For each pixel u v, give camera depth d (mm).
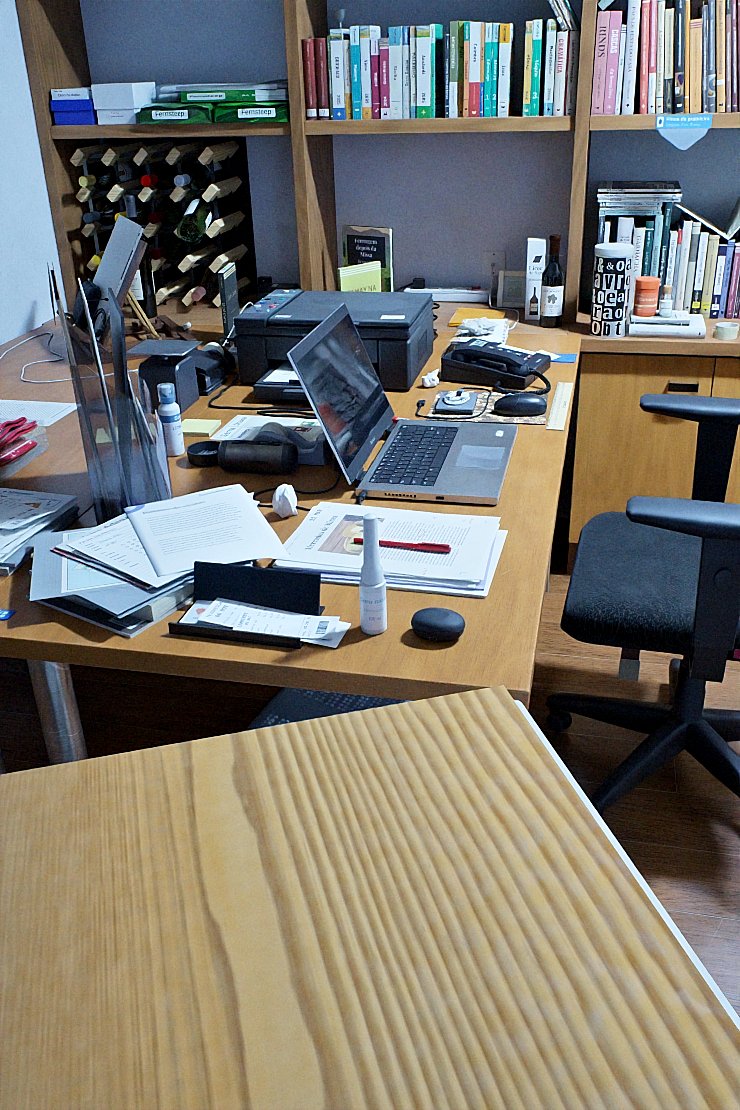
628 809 2022
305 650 1224
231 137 2968
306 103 2626
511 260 2961
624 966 735
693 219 2683
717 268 2650
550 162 2814
